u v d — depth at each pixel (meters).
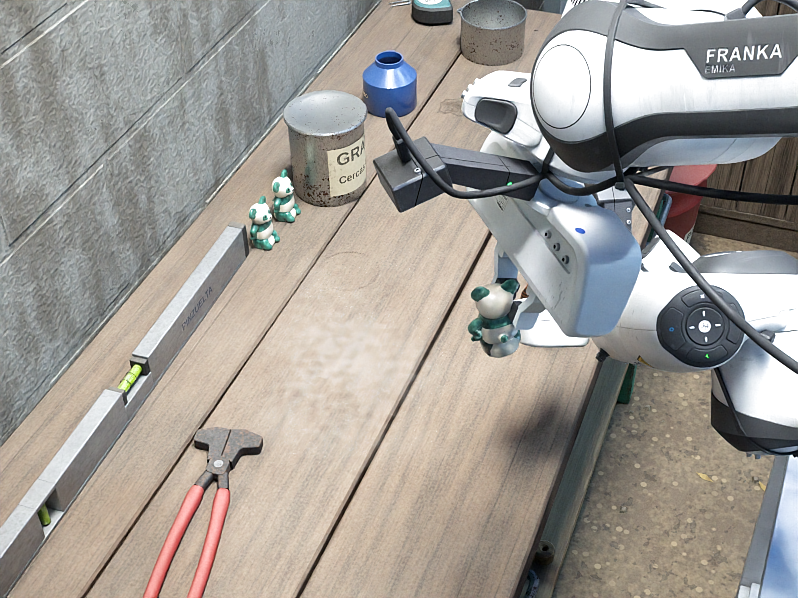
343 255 1.562
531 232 0.878
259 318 1.467
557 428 1.317
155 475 1.273
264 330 1.452
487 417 1.331
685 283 0.970
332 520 1.222
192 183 1.652
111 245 1.483
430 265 1.543
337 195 1.633
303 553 1.190
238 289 1.511
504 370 1.389
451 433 1.313
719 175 2.804
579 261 0.810
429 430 1.317
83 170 1.386
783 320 1.001
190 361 1.409
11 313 1.315
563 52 0.675
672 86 0.631
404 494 1.247
